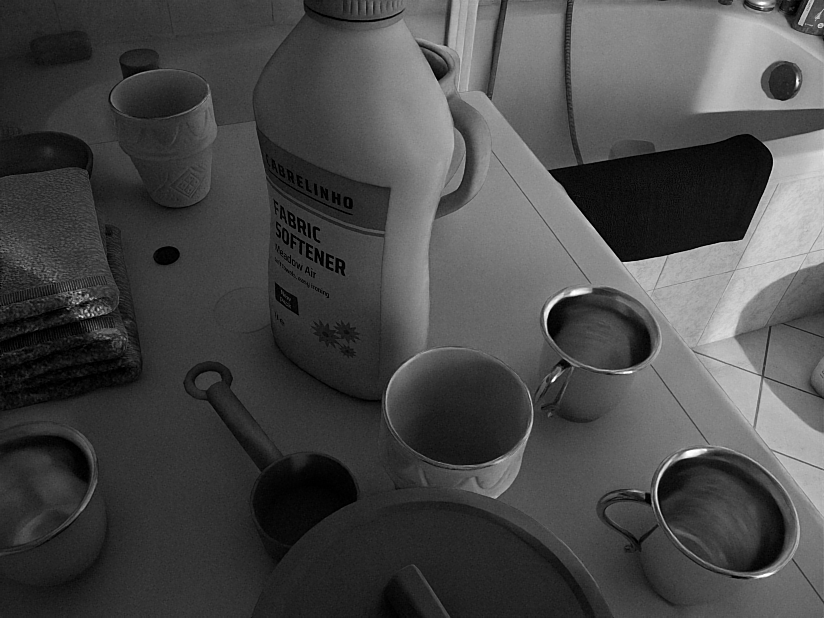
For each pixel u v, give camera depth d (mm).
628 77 1748
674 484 367
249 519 390
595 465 426
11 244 439
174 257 525
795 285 1622
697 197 1193
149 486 400
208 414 436
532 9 1588
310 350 437
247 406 441
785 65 1574
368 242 362
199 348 471
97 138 1289
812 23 1576
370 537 271
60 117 1226
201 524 386
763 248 1466
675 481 364
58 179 488
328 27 306
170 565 370
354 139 319
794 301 1674
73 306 420
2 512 358
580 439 439
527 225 578
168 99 556
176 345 471
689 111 1807
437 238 560
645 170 1151
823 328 1726
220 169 606
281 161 356
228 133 644
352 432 433
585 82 1731
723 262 1451
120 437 421
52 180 487
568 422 447
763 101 1674
